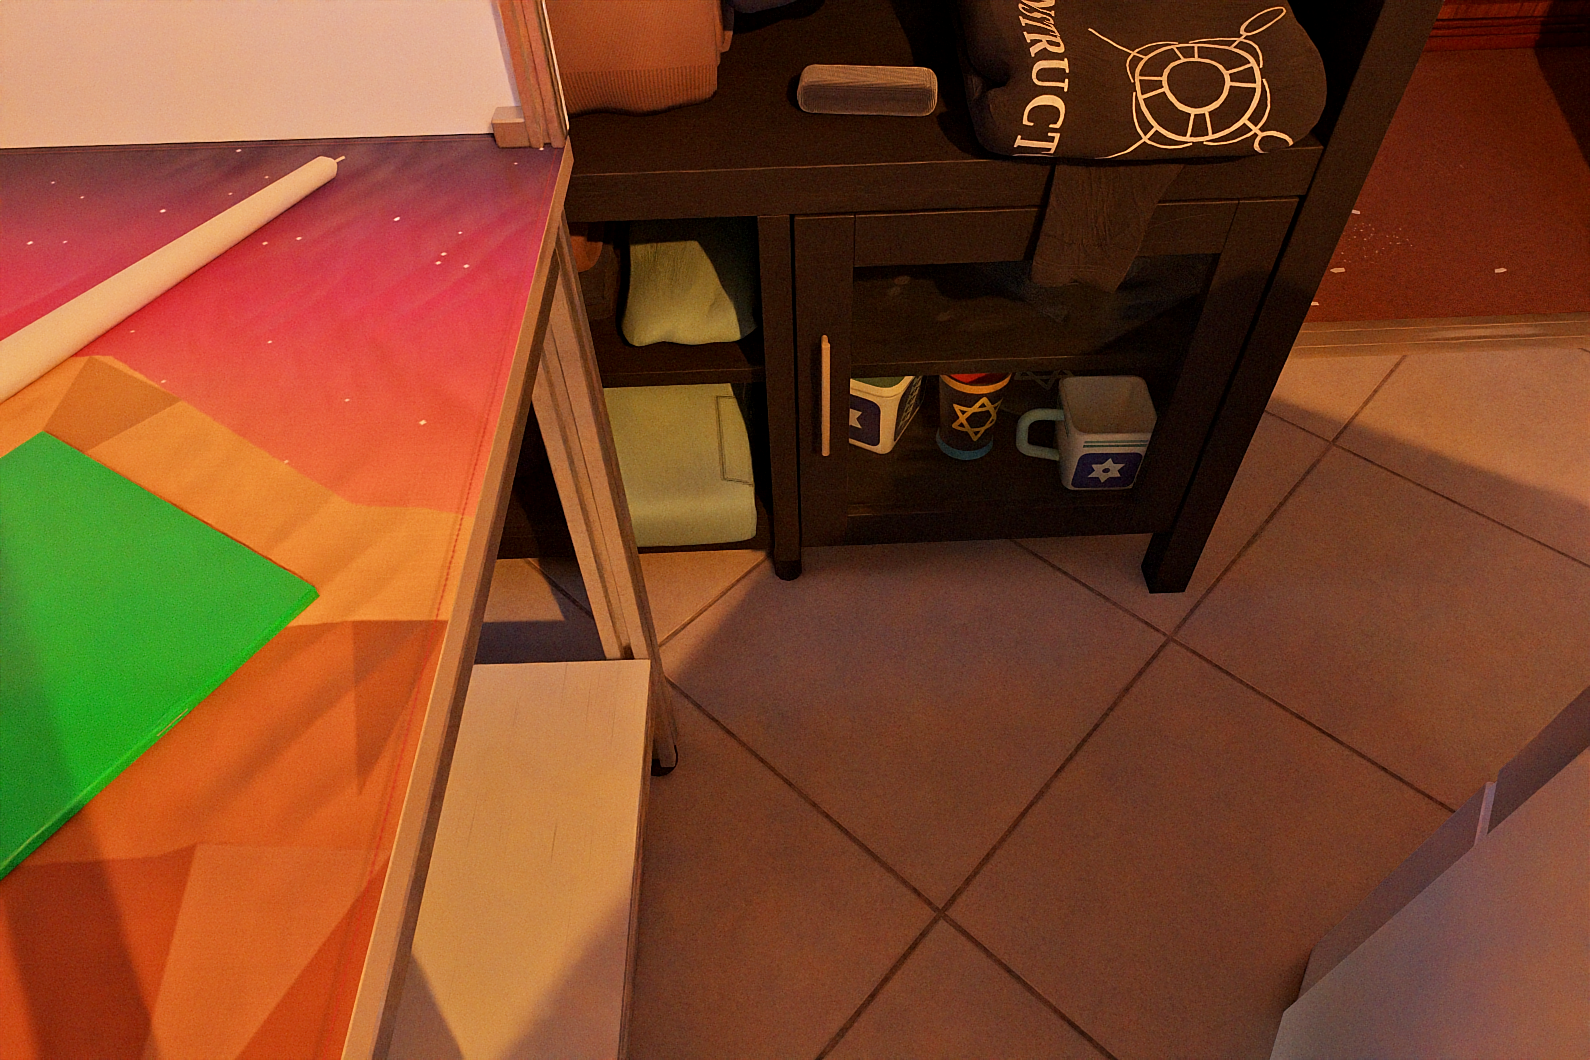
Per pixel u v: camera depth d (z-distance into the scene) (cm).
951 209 86.7
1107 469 115.7
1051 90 75.8
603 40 80.9
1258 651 122.0
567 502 78.8
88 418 45.4
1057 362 105.0
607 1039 73.6
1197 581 129.0
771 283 91.2
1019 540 134.1
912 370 105.1
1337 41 80.7
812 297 92.5
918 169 83.3
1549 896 52.9
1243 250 90.3
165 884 31.3
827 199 85.1
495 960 77.4
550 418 72.1
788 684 120.2
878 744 114.8
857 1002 96.9
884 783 111.7
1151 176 83.0
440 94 59.6
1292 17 78.6
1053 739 114.8
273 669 36.5
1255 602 126.7
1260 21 79.2
